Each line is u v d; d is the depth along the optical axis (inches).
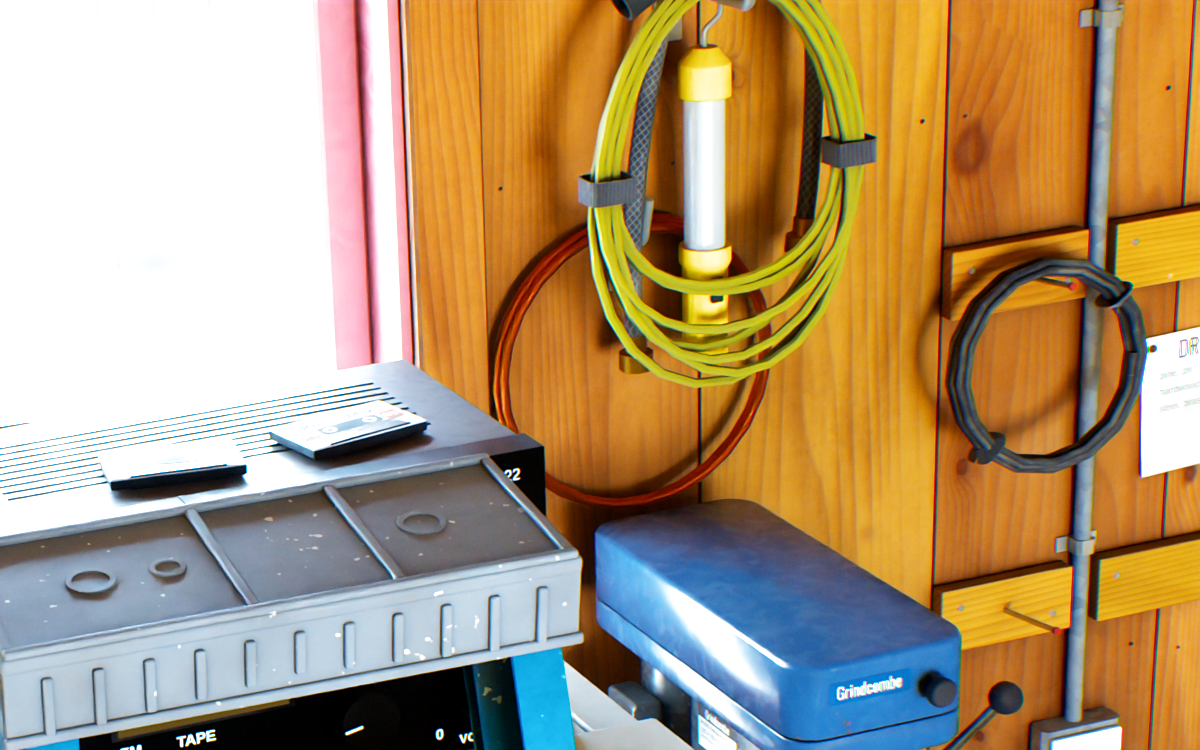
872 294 109.50
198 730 80.61
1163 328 114.25
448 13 99.48
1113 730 118.30
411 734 82.82
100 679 67.40
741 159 105.81
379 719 81.30
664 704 105.70
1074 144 110.08
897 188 108.28
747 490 110.71
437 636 69.77
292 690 69.11
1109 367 114.07
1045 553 116.16
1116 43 109.16
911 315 110.36
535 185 103.59
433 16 99.34
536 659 70.95
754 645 95.16
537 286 103.61
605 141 98.59
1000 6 107.06
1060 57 108.60
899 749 94.94
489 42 101.17
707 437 109.35
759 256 107.41
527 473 81.37
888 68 106.44
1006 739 118.72
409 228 102.33
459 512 72.24
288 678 69.09
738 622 96.73
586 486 108.45
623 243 100.46
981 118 108.42
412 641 69.63
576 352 106.40
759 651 94.84
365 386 87.67
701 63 100.14
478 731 76.14
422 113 100.43
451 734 83.24
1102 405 114.58
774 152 106.14
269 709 81.03
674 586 100.22
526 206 103.76
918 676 94.18
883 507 112.93
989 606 115.10
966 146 108.63
